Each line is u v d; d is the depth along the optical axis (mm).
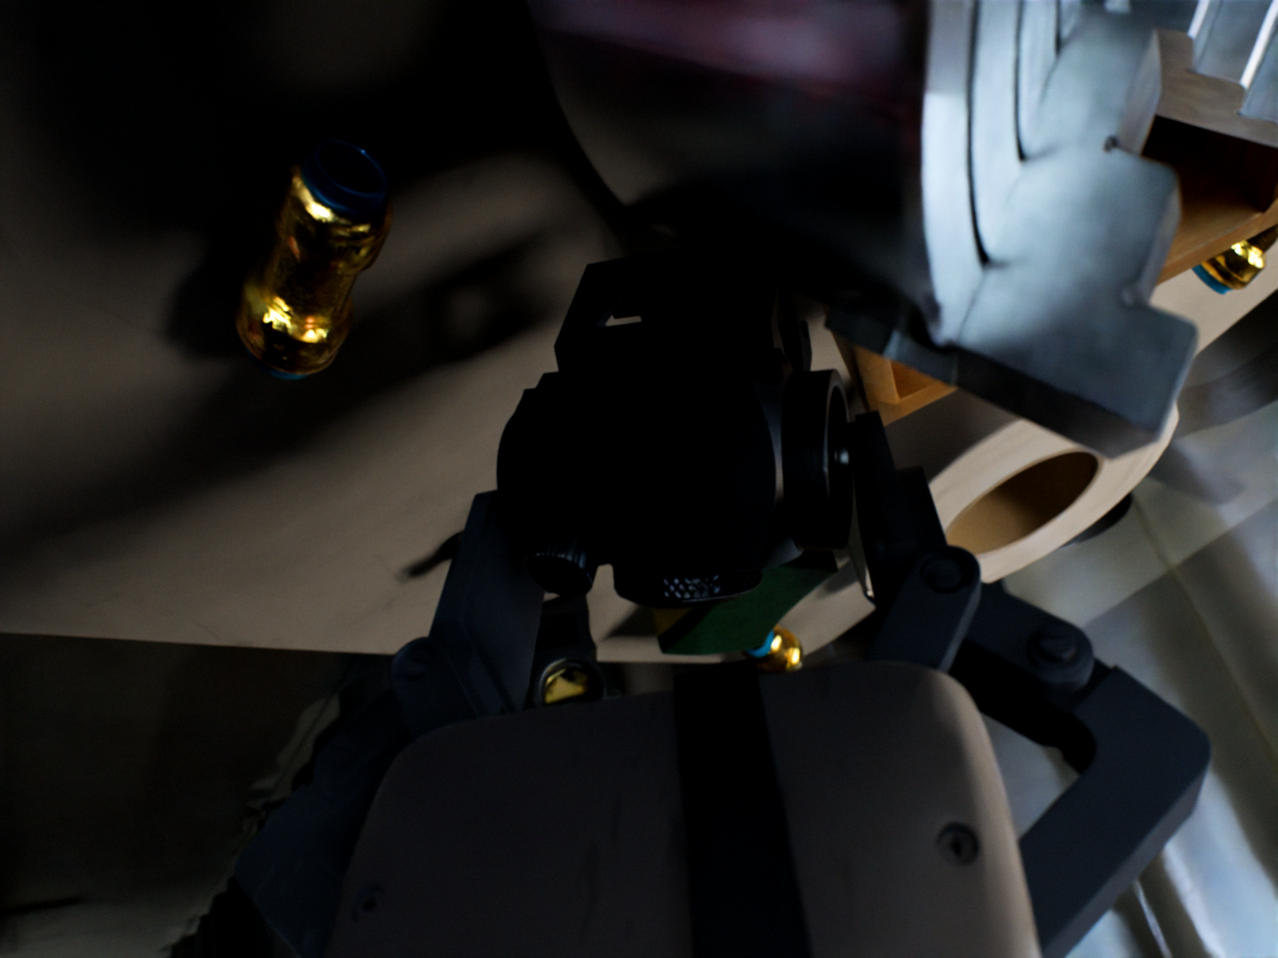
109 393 222
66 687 1759
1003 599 134
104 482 249
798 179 83
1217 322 382
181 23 154
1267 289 371
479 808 113
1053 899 98
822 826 97
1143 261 85
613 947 91
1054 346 92
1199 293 355
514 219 221
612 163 107
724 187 94
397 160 196
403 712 143
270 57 166
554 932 94
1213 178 236
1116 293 87
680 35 80
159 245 192
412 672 151
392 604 364
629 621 451
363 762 143
